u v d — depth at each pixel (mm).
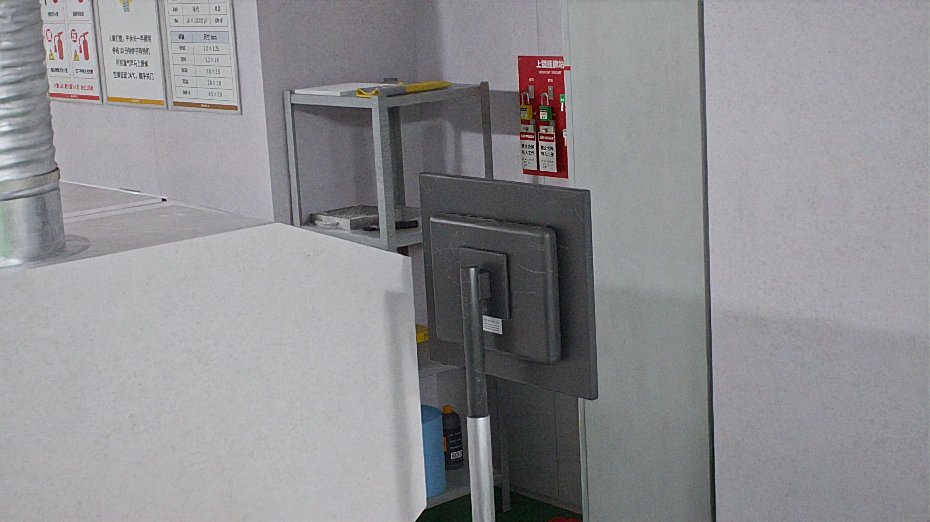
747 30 3015
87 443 2084
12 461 2014
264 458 2281
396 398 2437
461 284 2236
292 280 2278
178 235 2187
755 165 3057
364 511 2420
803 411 3072
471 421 2269
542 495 5260
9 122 2021
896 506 2940
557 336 2187
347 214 5030
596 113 3393
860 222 2892
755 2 2989
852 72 2848
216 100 5183
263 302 2248
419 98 4711
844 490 3028
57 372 2042
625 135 3338
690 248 3252
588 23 3364
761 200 3061
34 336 2014
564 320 2190
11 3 2006
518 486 5351
